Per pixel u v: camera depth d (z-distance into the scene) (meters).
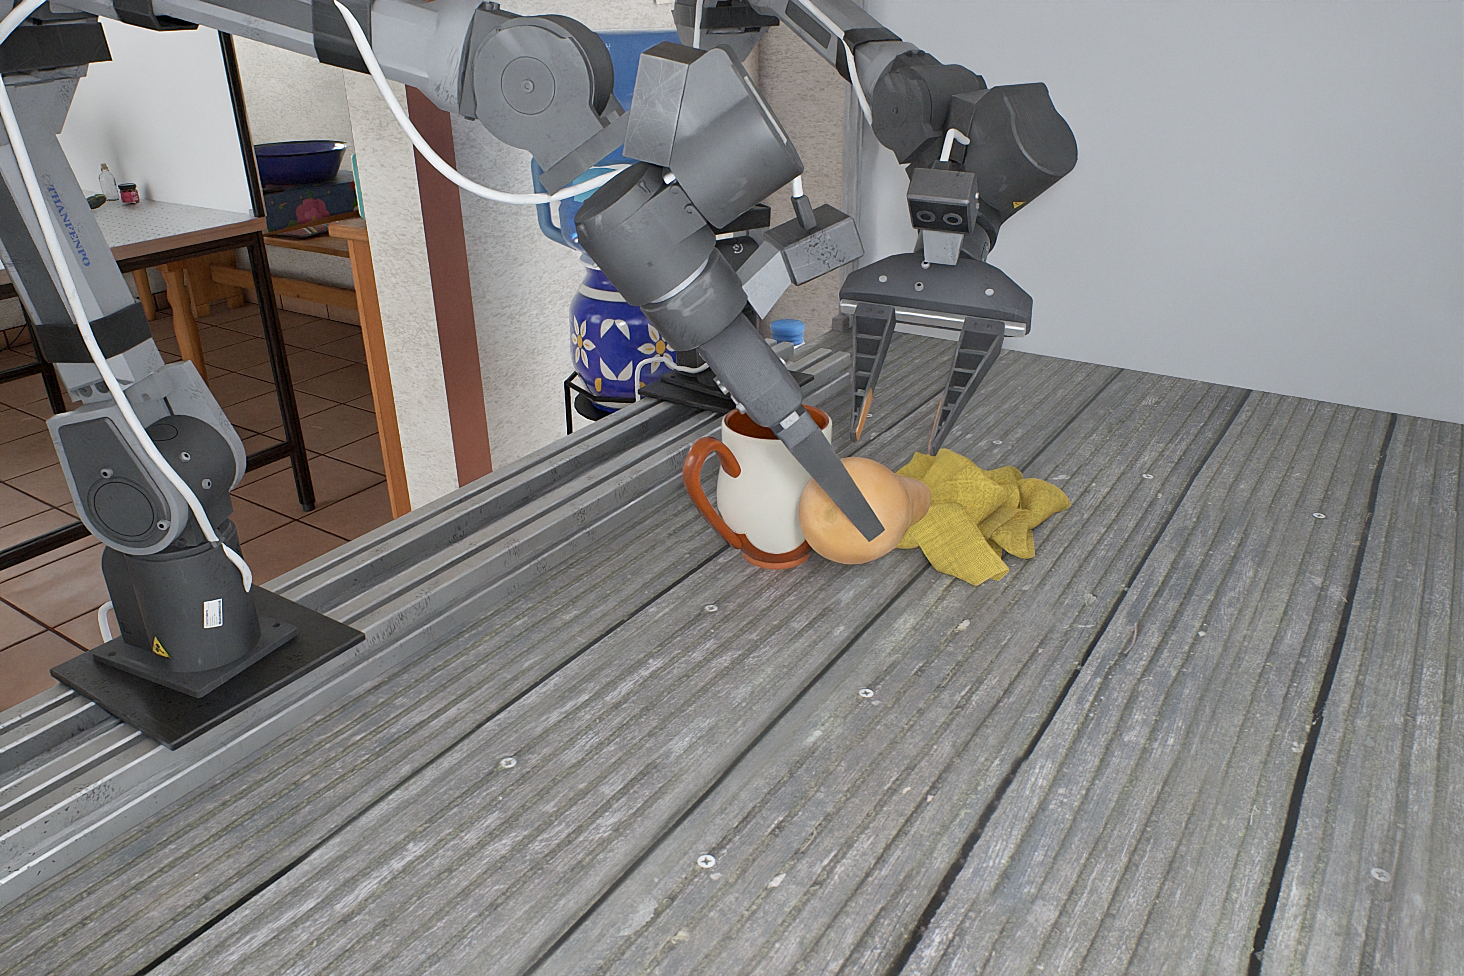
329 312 4.827
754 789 0.629
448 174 0.533
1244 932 0.527
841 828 0.598
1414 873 0.560
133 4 0.498
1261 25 1.096
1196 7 1.122
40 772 0.589
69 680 0.659
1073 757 0.650
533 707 0.704
